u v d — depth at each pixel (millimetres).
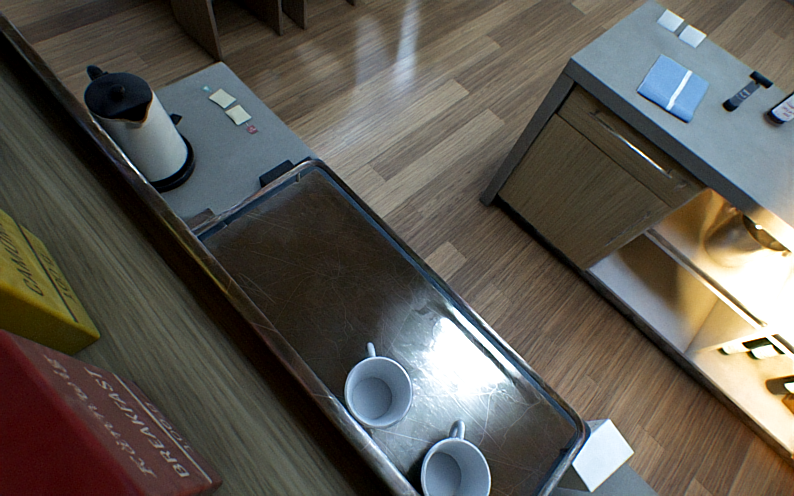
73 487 131
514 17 3016
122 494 132
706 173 1354
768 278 1718
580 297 2113
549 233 2050
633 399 1928
